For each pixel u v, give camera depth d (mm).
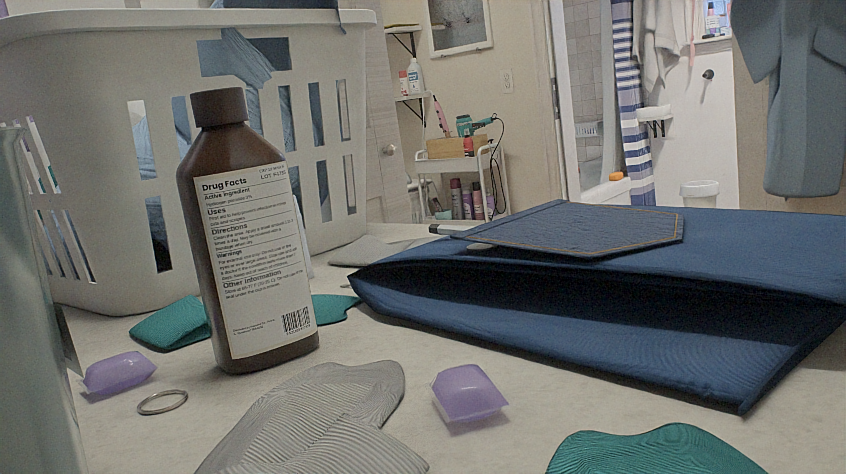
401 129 3686
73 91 551
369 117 1693
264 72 678
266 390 407
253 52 663
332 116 759
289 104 720
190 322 523
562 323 420
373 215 1721
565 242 453
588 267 417
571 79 4809
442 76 3402
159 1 1313
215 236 415
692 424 300
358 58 779
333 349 460
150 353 508
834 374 326
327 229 777
